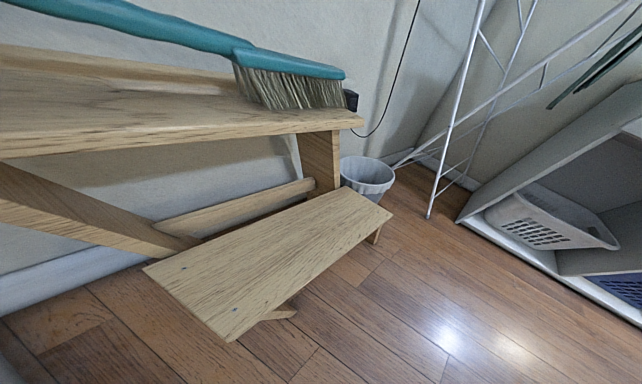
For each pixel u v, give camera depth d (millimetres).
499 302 624
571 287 813
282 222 334
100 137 109
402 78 563
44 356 270
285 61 182
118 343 300
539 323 616
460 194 1125
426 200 942
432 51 567
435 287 582
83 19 97
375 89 514
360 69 425
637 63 551
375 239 572
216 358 324
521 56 664
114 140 114
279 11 253
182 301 214
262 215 560
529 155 815
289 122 194
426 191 1010
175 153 293
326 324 414
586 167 782
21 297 281
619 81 592
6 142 89
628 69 567
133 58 199
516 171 754
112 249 327
